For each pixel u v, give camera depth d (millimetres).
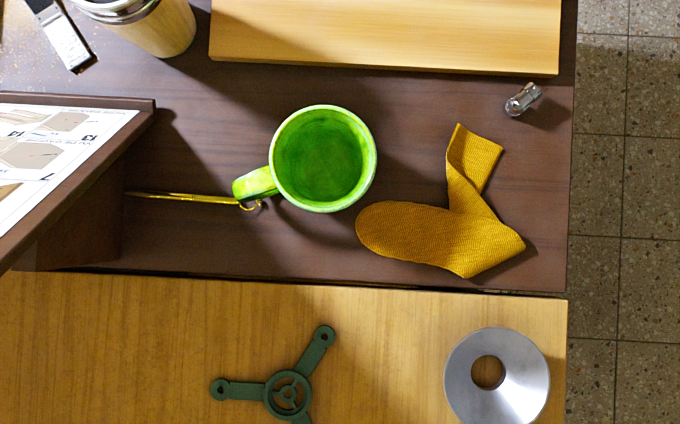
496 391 606
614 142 1488
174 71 634
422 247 623
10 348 626
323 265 626
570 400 1468
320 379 622
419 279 625
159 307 626
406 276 625
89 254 550
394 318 624
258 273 626
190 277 638
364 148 555
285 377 617
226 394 617
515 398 594
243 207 629
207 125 632
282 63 629
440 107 631
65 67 636
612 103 1491
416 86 631
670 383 1467
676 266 1476
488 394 605
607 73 1494
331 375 622
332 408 621
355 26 616
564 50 631
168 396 623
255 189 543
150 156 632
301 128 566
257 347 624
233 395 616
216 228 628
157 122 633
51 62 636
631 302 1474
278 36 616
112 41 636
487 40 614
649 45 1495
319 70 633
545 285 623
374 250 624
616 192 1484
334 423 620
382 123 631
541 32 614
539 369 583
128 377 624
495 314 623
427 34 615
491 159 623
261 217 628
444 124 630
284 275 626
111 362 625
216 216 629
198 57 635
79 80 635
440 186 628
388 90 632
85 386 624
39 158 492
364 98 632
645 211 1481
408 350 622
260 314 625
